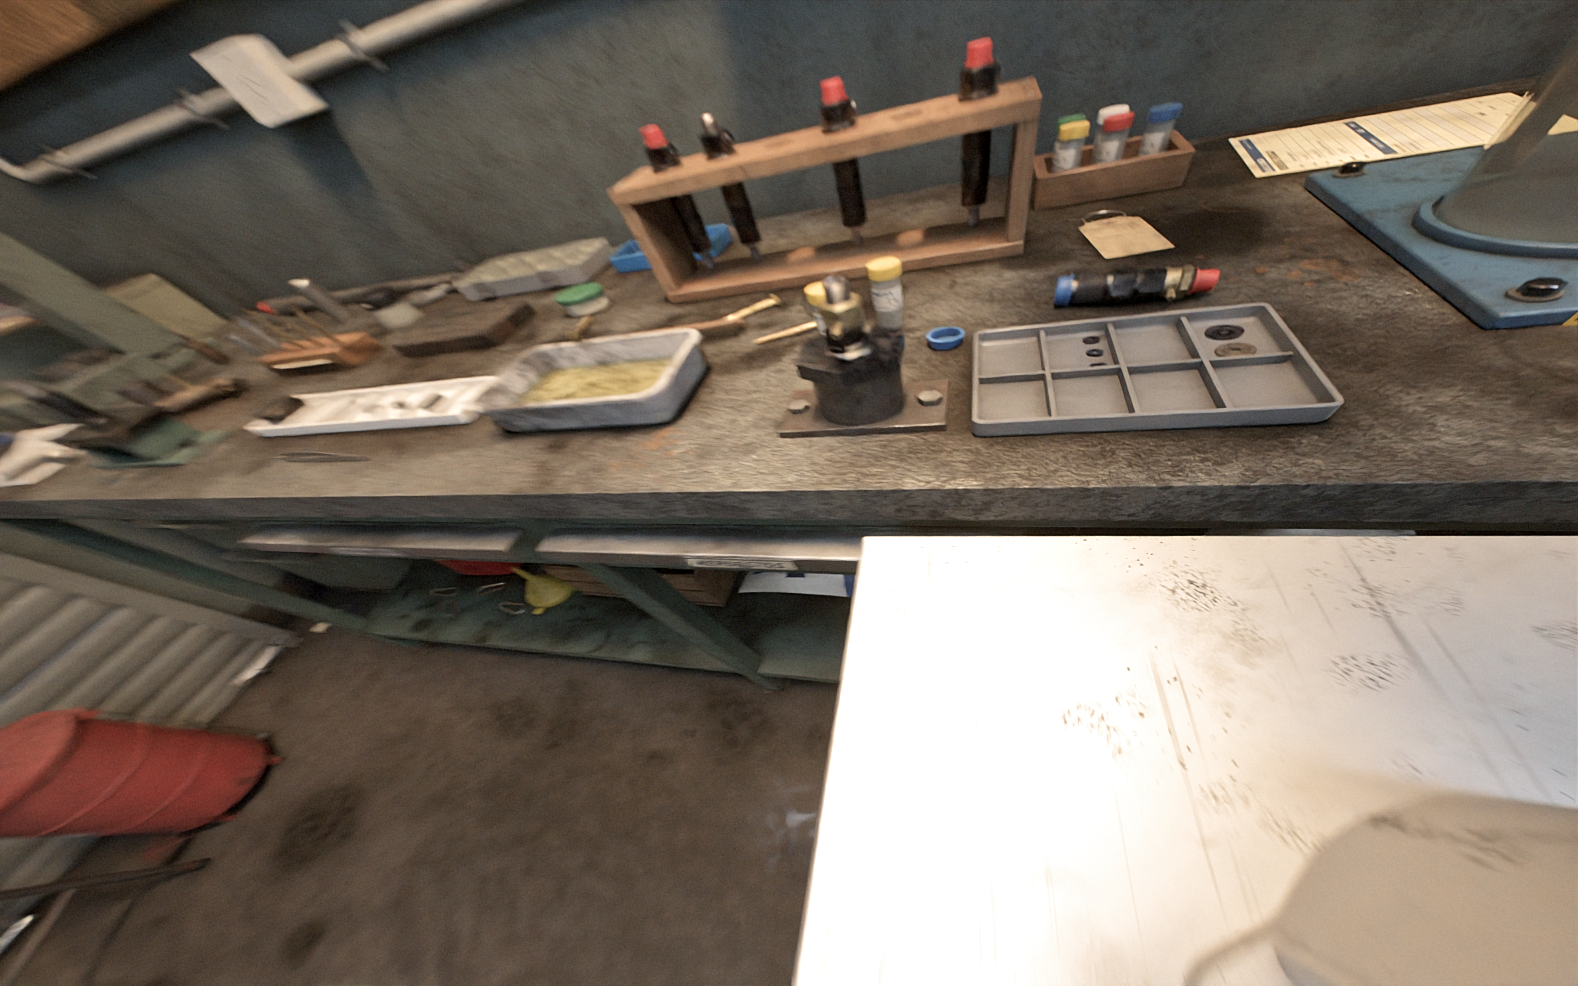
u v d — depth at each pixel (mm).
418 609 1290
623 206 481
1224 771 162
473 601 1266
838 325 273
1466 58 488
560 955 877
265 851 1130
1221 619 194
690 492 336
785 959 808
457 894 981
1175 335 329
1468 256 307
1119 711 180
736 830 950
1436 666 168
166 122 719
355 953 950
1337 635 181
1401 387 264
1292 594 194
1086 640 200
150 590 1374
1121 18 499
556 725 1186
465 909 960
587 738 1146
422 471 434
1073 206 513
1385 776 152
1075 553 227
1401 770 152
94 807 987
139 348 851
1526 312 267
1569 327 267
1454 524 275
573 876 958
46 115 756
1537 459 221
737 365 439
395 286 860
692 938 853
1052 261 443
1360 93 521
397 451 470
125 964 1028
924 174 648
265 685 1489
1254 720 169
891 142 400
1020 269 446
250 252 931
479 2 549
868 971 148
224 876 1111
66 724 990
